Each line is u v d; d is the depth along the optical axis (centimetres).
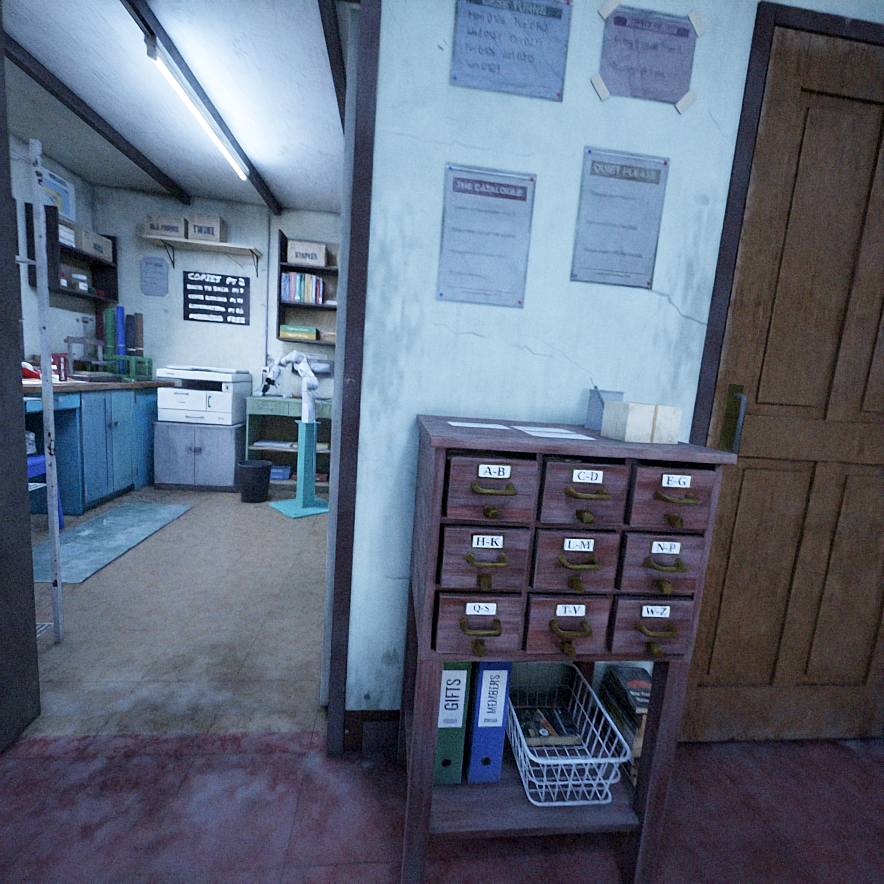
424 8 101.5
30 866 93.1
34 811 104.1
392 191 106.5
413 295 110.6
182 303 393.4
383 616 122.4
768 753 138.5
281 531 292.7
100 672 151.0
